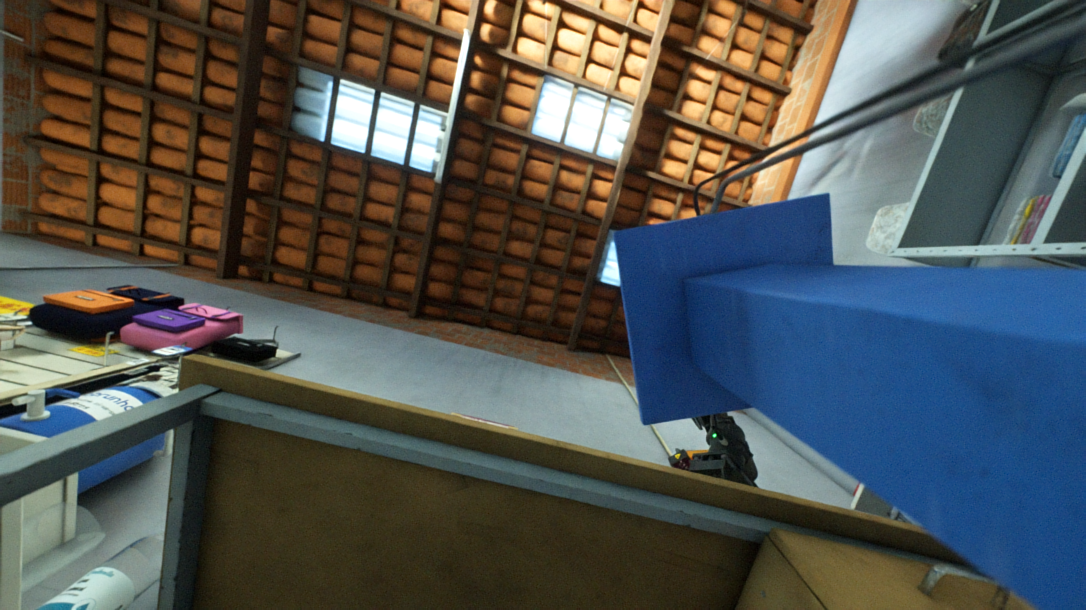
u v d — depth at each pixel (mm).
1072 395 96
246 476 468
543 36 3045
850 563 408
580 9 2984
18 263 2092
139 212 2829
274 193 2944
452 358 2373
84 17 2630
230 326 1658
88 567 685
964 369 120
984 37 1408
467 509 475
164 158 2802
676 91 3320
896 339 143
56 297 1390
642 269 359
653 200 3477
